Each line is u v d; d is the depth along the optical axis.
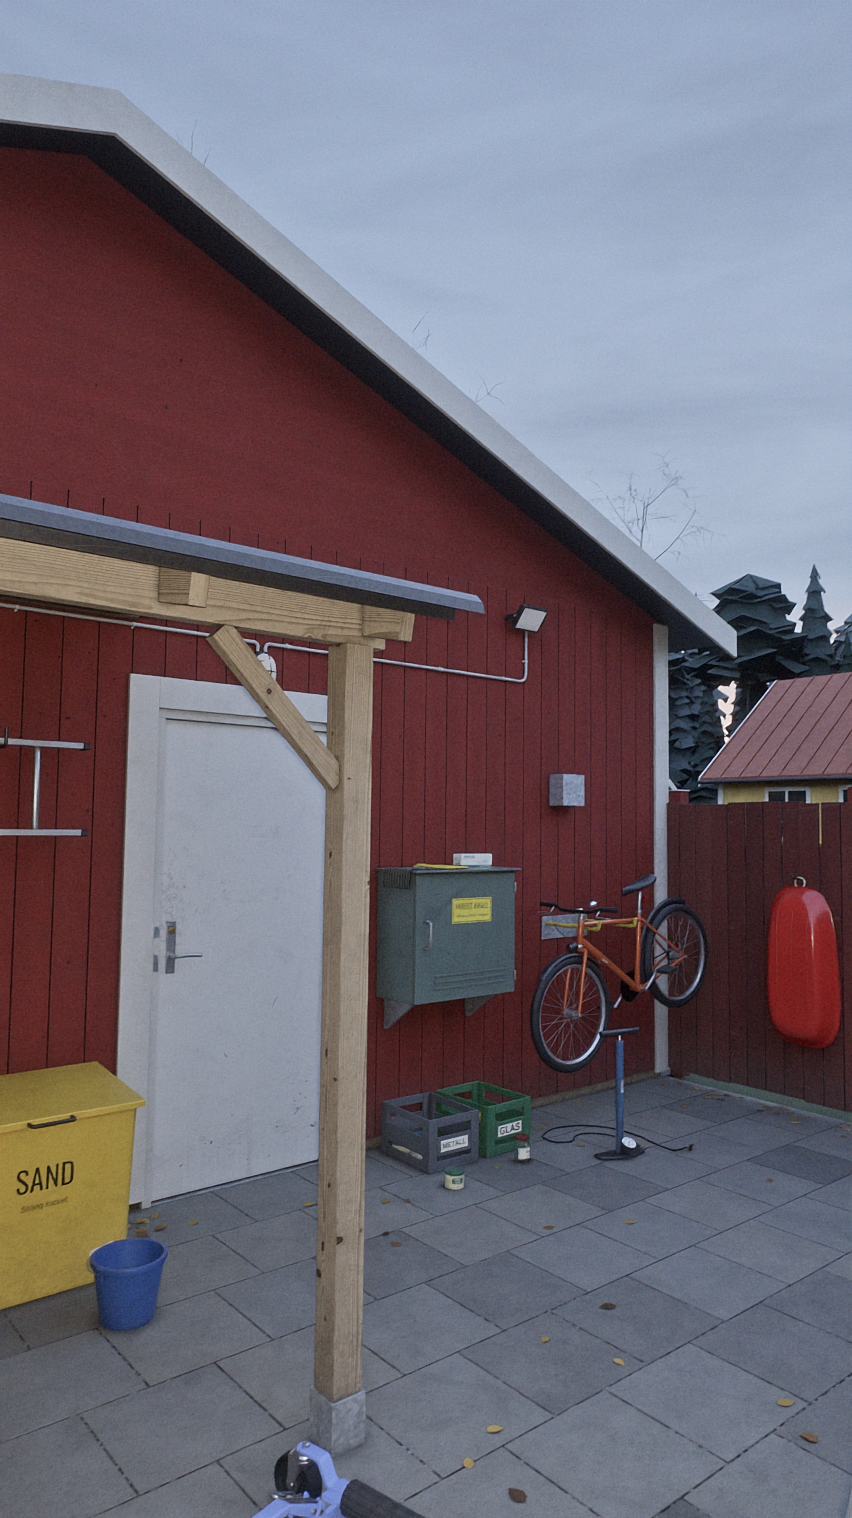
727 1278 3.384
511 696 5.416
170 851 4.103
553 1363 2.835
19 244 3.784
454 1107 4.674
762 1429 2.536
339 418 4.738
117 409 4.012
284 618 2.449
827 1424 2.560
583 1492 2.286
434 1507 2.231
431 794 5.010
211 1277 3.344
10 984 3.662
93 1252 3.085
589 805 5.799
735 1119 5.244
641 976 5.513
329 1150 2.484
